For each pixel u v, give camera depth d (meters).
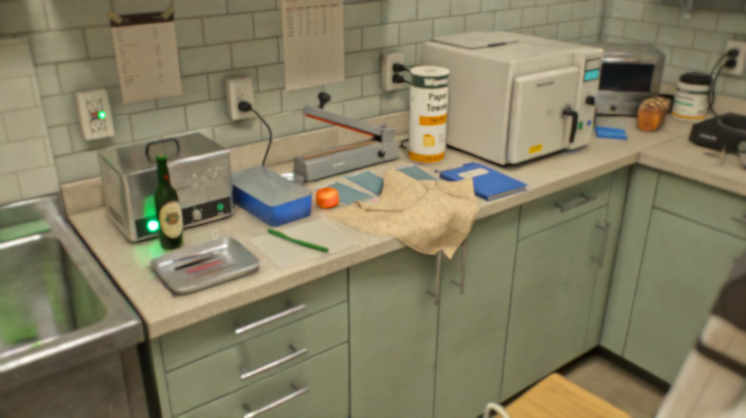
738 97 2.421
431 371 1.903
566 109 1.979
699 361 0.665
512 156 1.921
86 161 1.672
